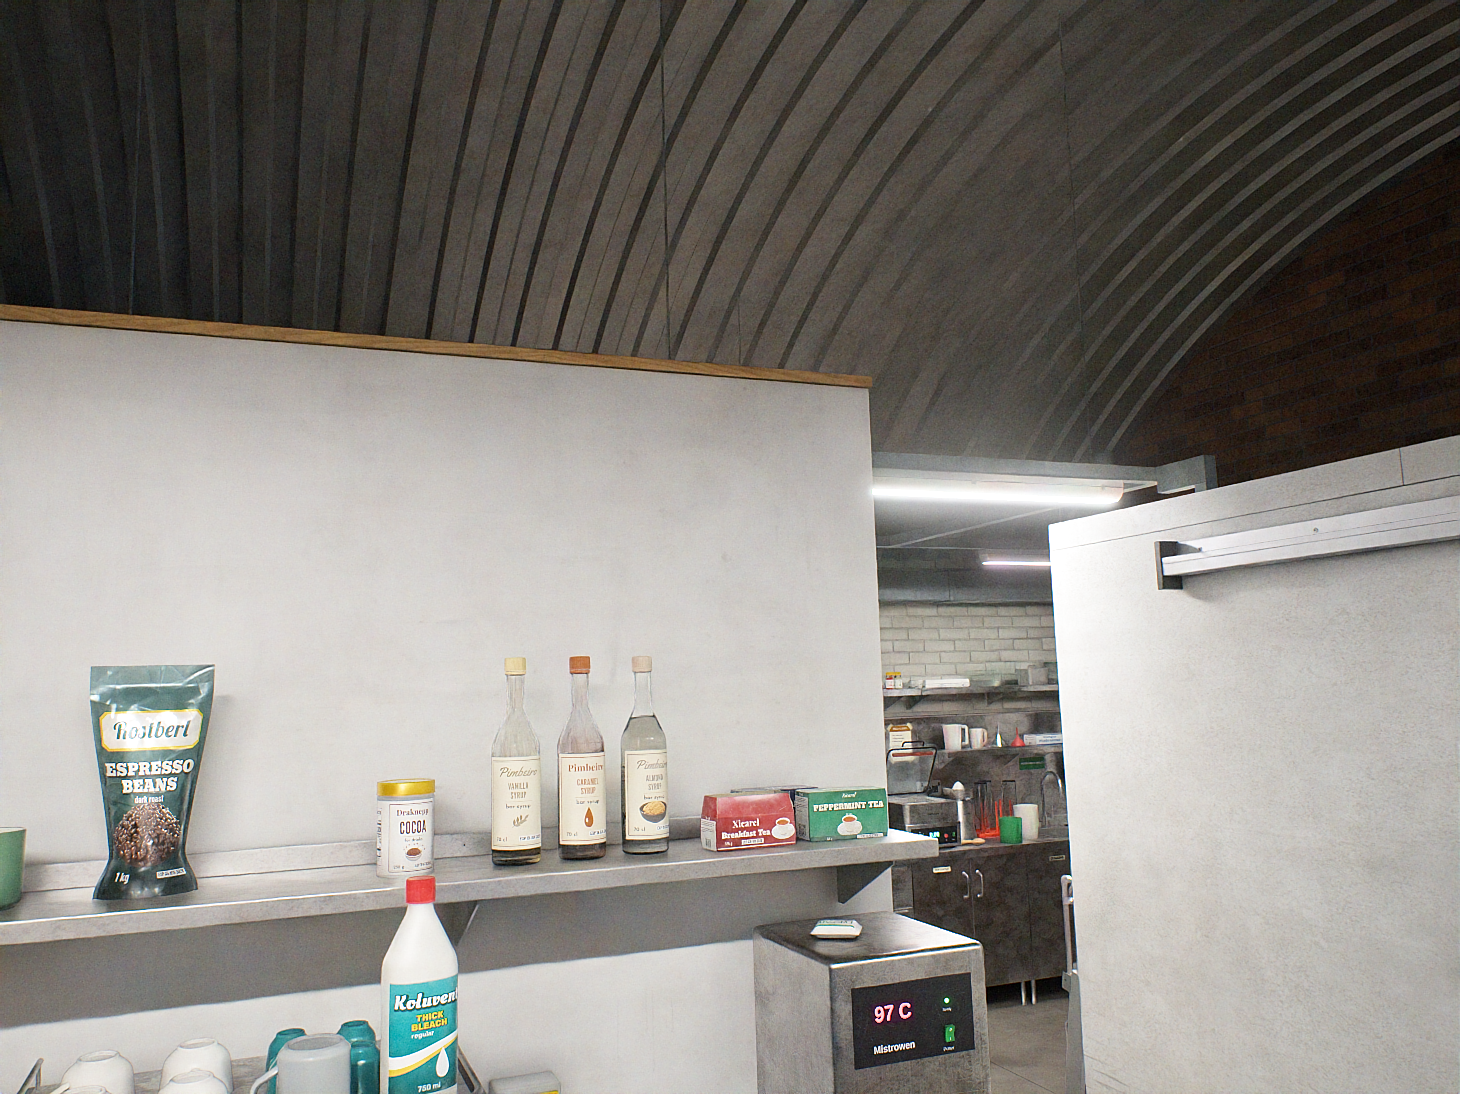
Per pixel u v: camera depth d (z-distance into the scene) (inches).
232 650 66.78
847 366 240.41
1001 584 280.52
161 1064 62.72
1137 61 174.00
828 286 218.82
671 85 170.57
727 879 76.15
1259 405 243.65
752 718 78.33
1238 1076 107.49
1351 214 223.90
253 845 65.84
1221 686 110.41
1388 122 195.59
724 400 80.71
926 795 269.72
